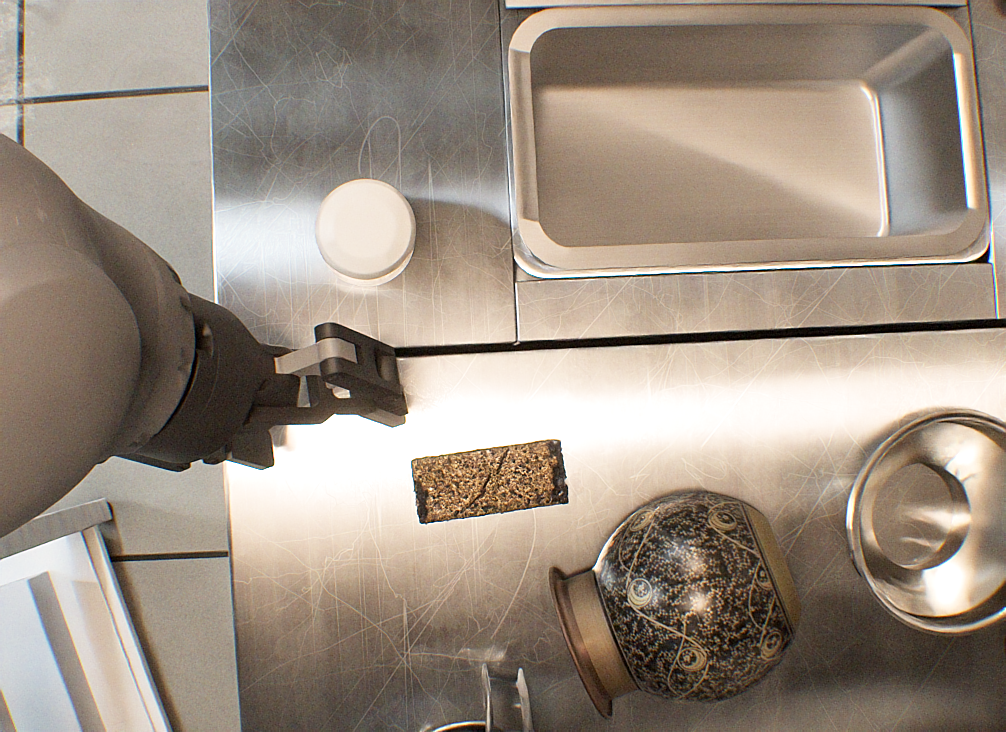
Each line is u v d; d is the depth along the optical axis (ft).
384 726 3.019
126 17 5.966
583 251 3.073
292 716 3.006
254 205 3.039
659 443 3.083
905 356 3.130
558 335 3.076
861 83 3.617
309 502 3.025
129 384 1.598
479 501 2.982
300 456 3.028
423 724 3.025
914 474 3.122
